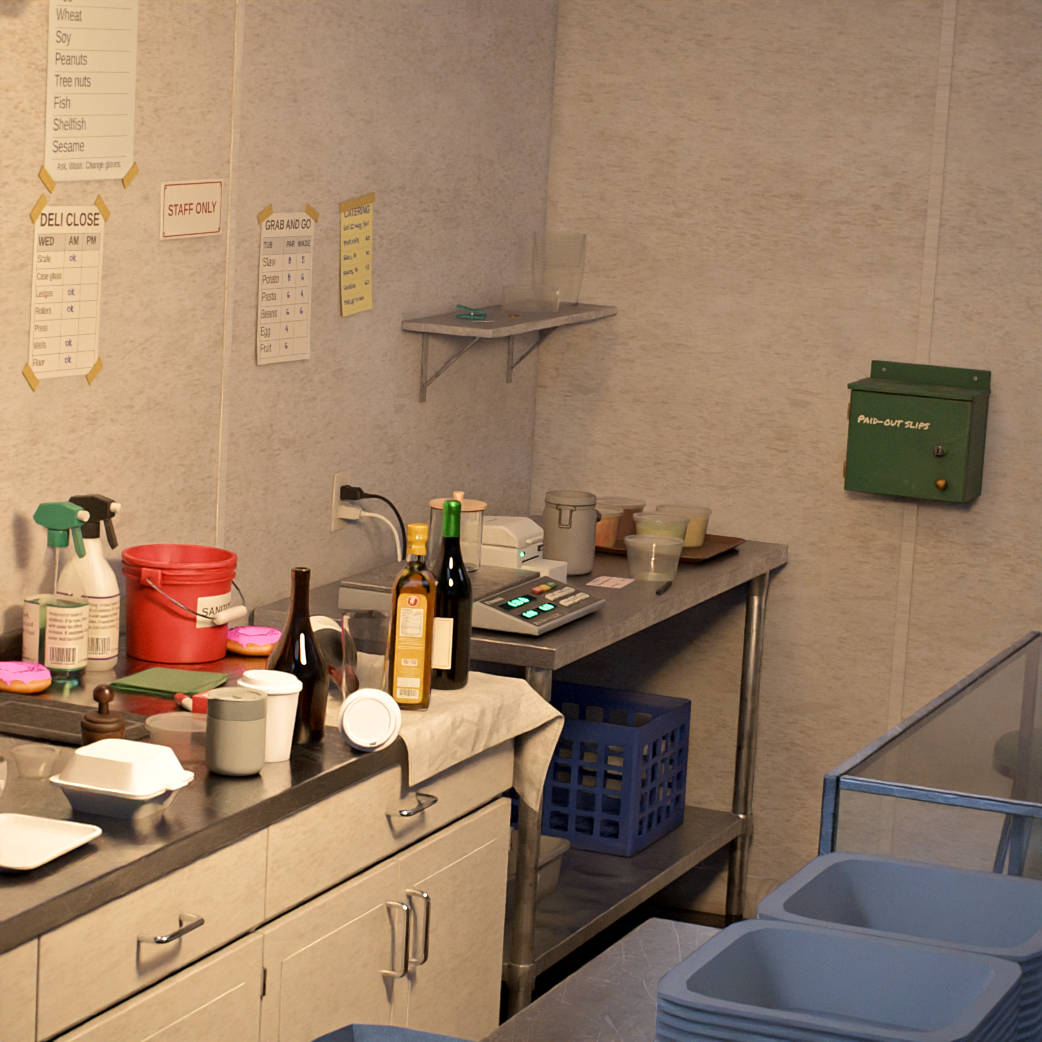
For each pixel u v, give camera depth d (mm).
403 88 6061
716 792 6867
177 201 5260
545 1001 1756
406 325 6177
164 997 3996
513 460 6821
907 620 6637
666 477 6810
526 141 6677
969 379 6504
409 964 4741
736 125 6637
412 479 6321
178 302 5311
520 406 6822
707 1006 1434
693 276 6721
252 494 5657
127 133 5079
